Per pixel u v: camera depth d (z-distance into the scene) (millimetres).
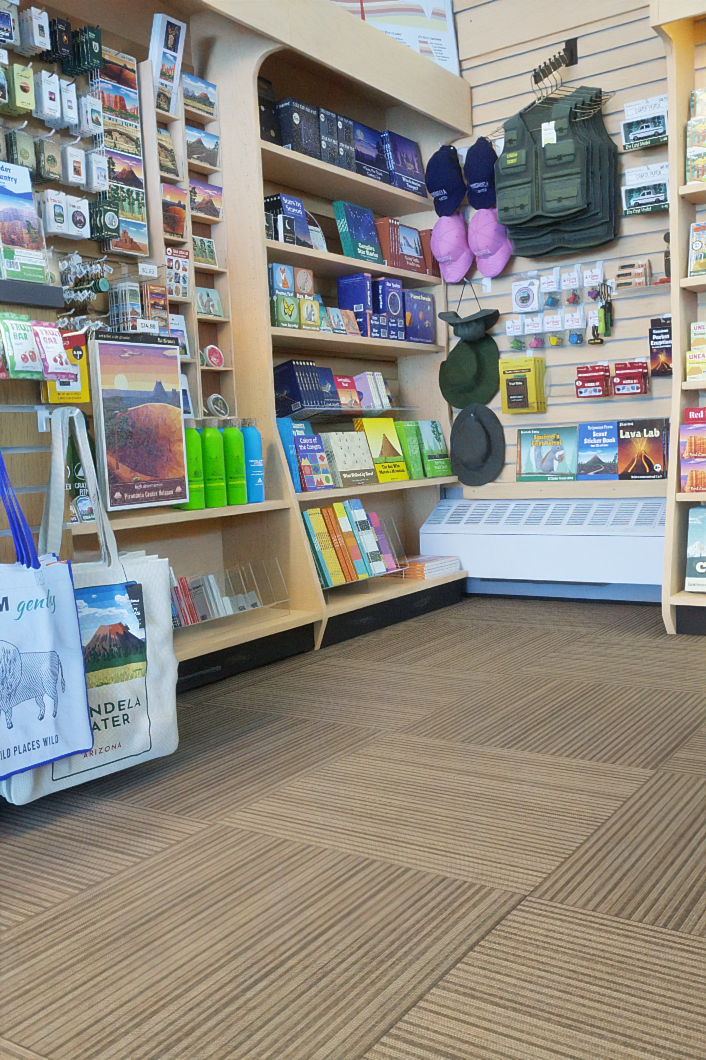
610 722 2253
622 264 3698
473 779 1920
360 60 3354
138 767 2093
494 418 4085
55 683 1742
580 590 3853
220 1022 1150
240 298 3224
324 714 2432
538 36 3841
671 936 1295
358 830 1695
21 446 1859
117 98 2894
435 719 2343
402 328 3887
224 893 1481
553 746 2099
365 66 3379
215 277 3261
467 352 4019
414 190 4009
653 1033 1091
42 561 1768
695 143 3182
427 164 3938
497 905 1401
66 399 1900
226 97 3177
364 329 3707
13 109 2618
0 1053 1113
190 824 1760
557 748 2085
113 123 2883
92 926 1399
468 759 2040
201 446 2878
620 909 1374
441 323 4157
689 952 1254
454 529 4017
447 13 4007
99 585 1900
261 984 1226
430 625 3531
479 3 3983
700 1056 1048
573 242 3684
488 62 3988
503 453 4078
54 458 1838
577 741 2126
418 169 4068
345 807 1805
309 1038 1111
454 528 4023
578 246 3670
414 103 3649
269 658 2996
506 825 1686
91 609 1889
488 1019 1130
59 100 2695
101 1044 1120
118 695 1904
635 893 1419
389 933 1337
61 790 1974
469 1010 1150
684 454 3164
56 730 1748
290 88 3669
